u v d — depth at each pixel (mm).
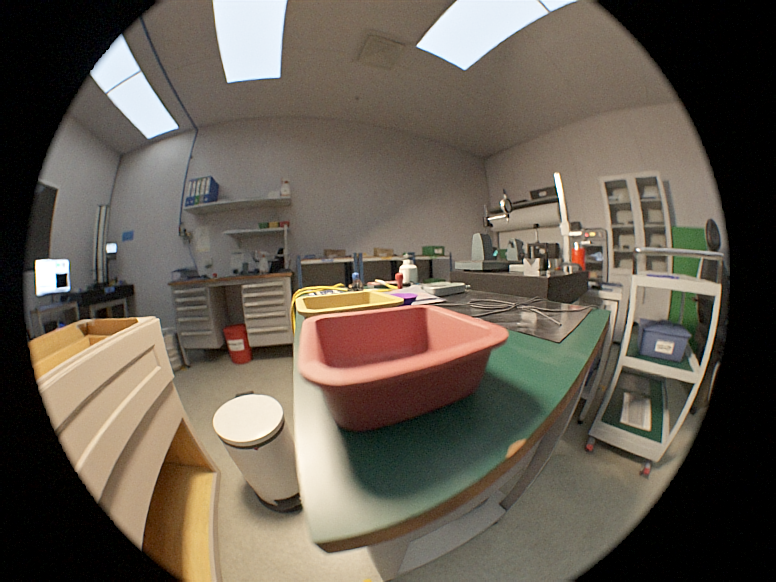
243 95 1309
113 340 181
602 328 155
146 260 1420
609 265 1204
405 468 66
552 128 1673
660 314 545
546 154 1976
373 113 2115
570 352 133
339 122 2204
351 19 672
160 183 1386
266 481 396
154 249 1468
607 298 533
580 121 1211
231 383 1272
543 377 112
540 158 2099
